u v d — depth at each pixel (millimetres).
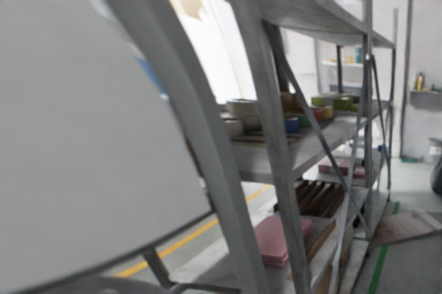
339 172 1019
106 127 346
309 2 747
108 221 349
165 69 397
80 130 332
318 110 1247
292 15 987
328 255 1056
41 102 319
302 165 736
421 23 3390
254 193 2747
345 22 979
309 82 3684
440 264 1912
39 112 317
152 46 388
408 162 4021
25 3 326
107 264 375
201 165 464
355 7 3396
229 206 501
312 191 1574
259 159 739
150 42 386
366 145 1551
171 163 404
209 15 3295
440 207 2736
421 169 3773
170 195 406
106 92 349
